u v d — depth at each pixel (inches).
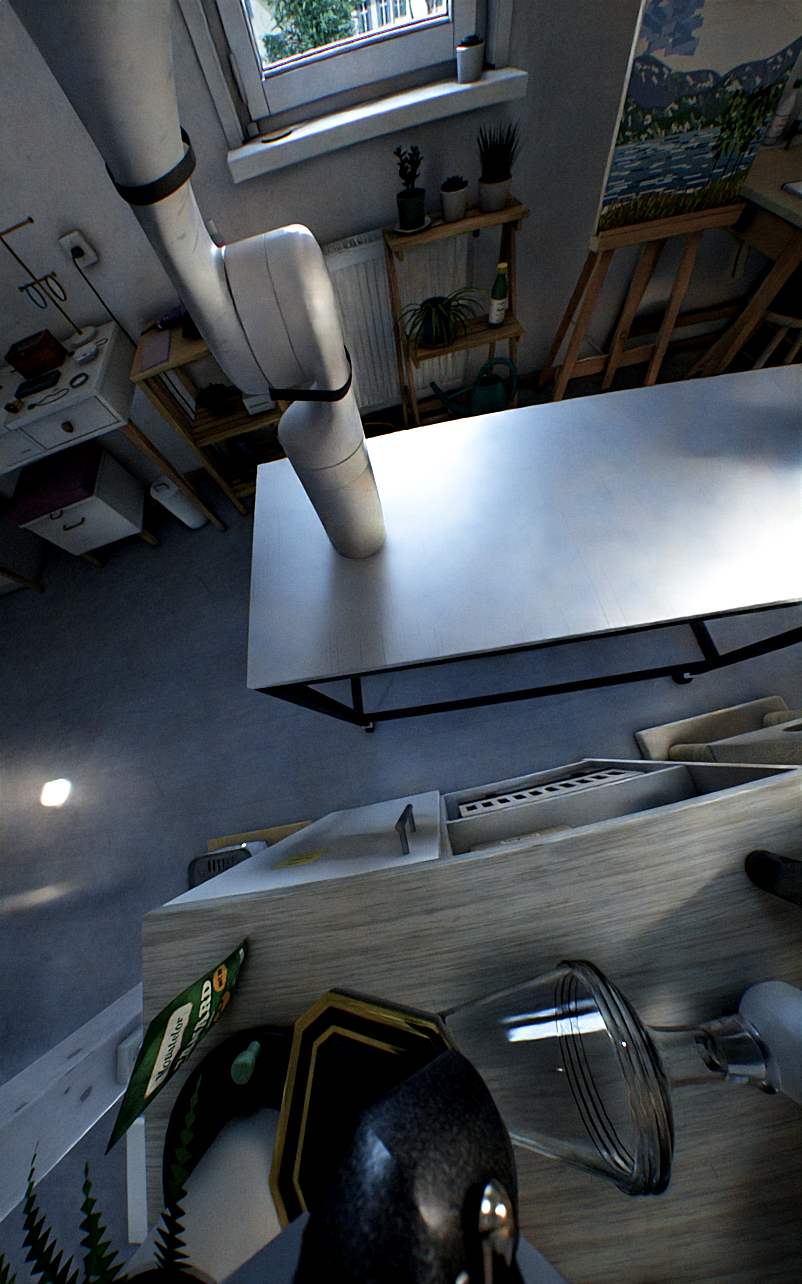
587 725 43.73
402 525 19.72
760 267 52.61
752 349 62.81
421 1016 4.02
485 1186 2.33
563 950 12.00
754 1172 9.02
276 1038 11.56
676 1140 9.62
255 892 15.10
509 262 41.20
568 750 43.06
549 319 56.34
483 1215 2.08
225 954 13.57
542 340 59.62
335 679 18.53
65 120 28.36
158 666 56.97
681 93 24.61
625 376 64.72
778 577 15.39
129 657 58.61
